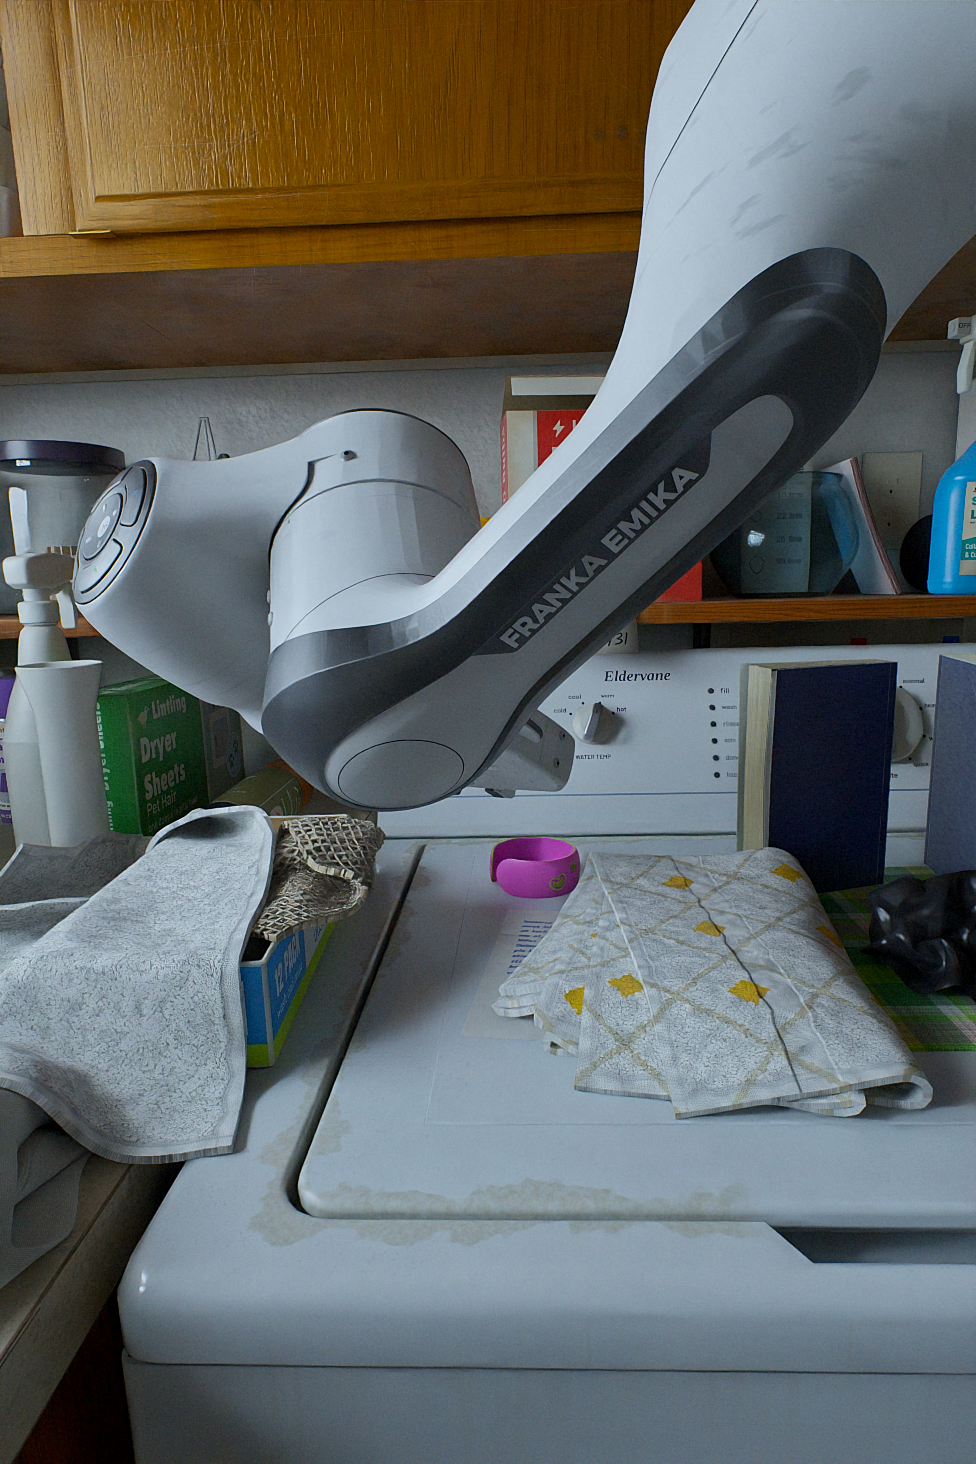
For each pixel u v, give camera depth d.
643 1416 0.300
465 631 0.268
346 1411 0.305
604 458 0.237
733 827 0.796
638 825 0.802
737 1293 0.289
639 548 0.258
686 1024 0.408
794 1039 0.393
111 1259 0.339
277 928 0.443
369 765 0.298
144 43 0.612
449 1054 0.432
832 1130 0.367
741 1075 0.382
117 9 0.609
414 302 0.785
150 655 0.361
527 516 0.253
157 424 1.010
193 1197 0.337
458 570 0.270
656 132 0.239
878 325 0.225
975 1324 0.283
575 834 0.802
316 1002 0.494
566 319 0.847
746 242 0.215
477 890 0.663
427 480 0.337
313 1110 0.394
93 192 0.635
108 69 0.616
